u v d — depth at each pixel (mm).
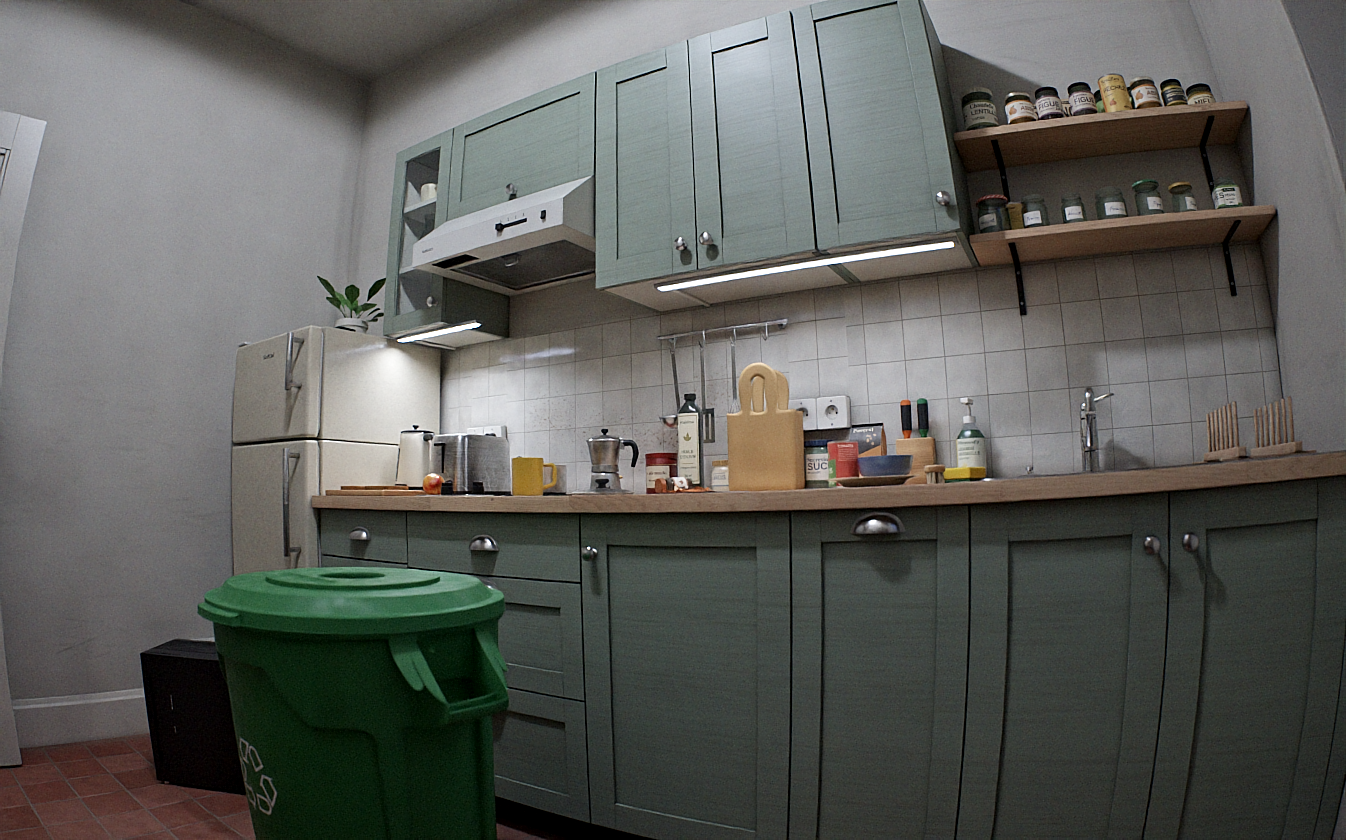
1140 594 1079
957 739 1220
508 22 2824
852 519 1374
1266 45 1036
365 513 2098
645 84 2025
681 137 1937
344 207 3186
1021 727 1168
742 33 1865
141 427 2291
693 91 1930
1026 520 1204
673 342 2269
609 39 2529
